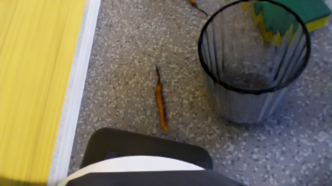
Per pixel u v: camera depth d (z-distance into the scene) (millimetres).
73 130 276
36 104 232
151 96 272
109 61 300
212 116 248
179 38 288
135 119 267
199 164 115
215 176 76
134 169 76
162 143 190
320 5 236
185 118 254
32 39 228
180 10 301
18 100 212
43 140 241
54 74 257
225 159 232
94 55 309
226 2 289
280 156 222
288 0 246
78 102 286
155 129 258
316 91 233
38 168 233
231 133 239
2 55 196
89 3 315
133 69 289
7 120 200
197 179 66
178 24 295
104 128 207
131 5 322
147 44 296
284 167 218
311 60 244
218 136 241
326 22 253
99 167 80
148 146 191
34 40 230
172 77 273
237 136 236
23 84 217
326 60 240
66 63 277
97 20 327
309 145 219
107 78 293
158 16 306
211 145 239
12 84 206
